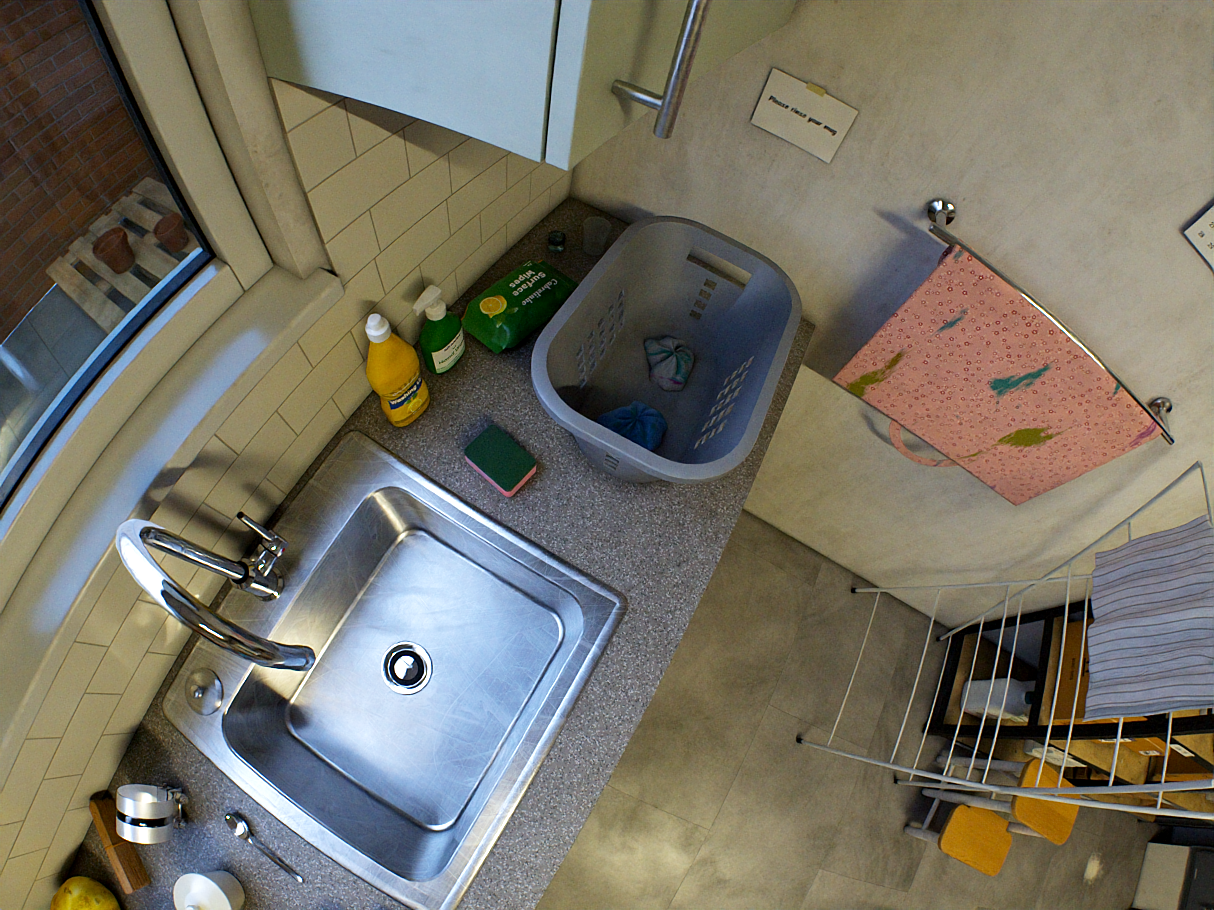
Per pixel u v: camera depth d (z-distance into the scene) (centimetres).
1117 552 71.8
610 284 69.5
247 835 43.3
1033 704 114.0
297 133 35.2
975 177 57.7
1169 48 26.6
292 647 36.0
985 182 57.3
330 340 57.6
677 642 66.9
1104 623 65.8
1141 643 56.5
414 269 66.6
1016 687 132.6
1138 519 83.1
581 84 22.1
